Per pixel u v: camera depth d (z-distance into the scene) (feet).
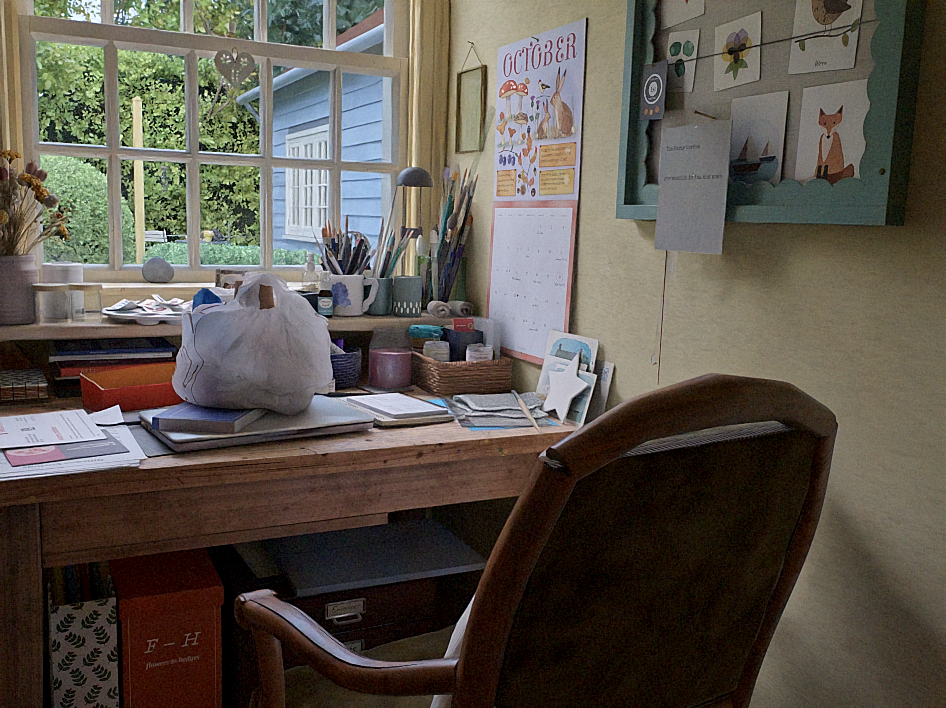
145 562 4.914
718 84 4.184
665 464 2.750
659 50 4.565
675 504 2.867
